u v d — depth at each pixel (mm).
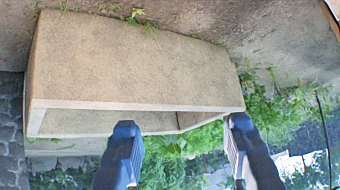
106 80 1491
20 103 1955
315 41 2655
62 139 5330
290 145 14537
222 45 2438
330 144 12089
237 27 2145
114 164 142
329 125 12296
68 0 1388
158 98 1695
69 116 2118
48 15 1366
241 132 159
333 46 2858
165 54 1891
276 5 1853
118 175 134
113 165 142
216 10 1844
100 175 132
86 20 1545
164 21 1881
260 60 2993
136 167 156
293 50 2831
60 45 1365
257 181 120
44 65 1259
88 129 2193
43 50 1281
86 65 1437
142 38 1803
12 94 1916
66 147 6184
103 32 1601
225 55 2415
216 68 2236
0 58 1691
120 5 1584
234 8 1848
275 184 114
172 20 1887
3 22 1285
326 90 5413
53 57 1311
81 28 1500
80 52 1440
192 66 2036
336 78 4723
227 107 2141
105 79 1489
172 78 1845
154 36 1889
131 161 145
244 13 1932
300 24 2204
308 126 12368
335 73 4283
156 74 1761
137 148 165
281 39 2495
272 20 2089
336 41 2693
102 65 1509
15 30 1454
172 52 1948
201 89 2002
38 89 1194
